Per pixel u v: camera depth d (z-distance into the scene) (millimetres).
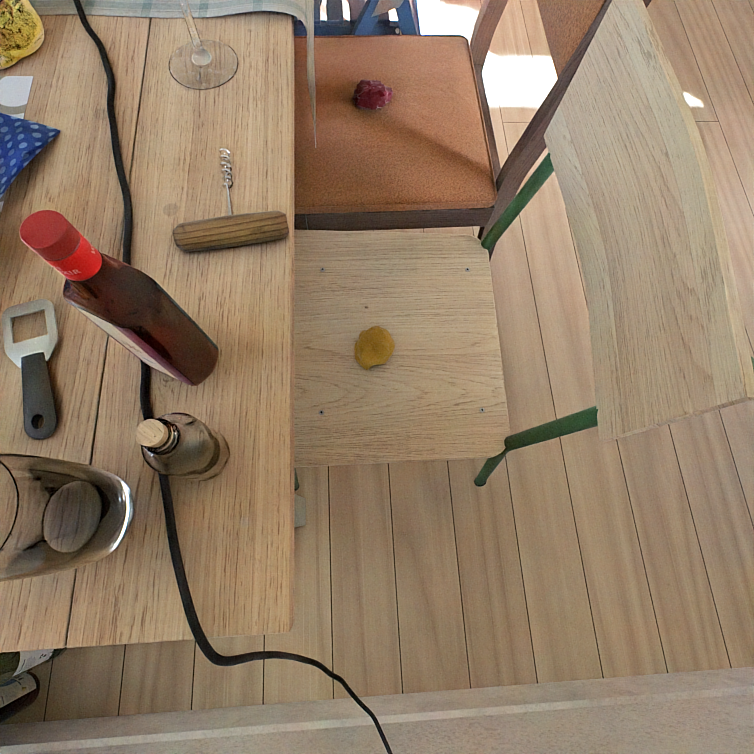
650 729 766
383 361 677
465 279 741
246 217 381
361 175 775
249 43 477
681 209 365
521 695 903
